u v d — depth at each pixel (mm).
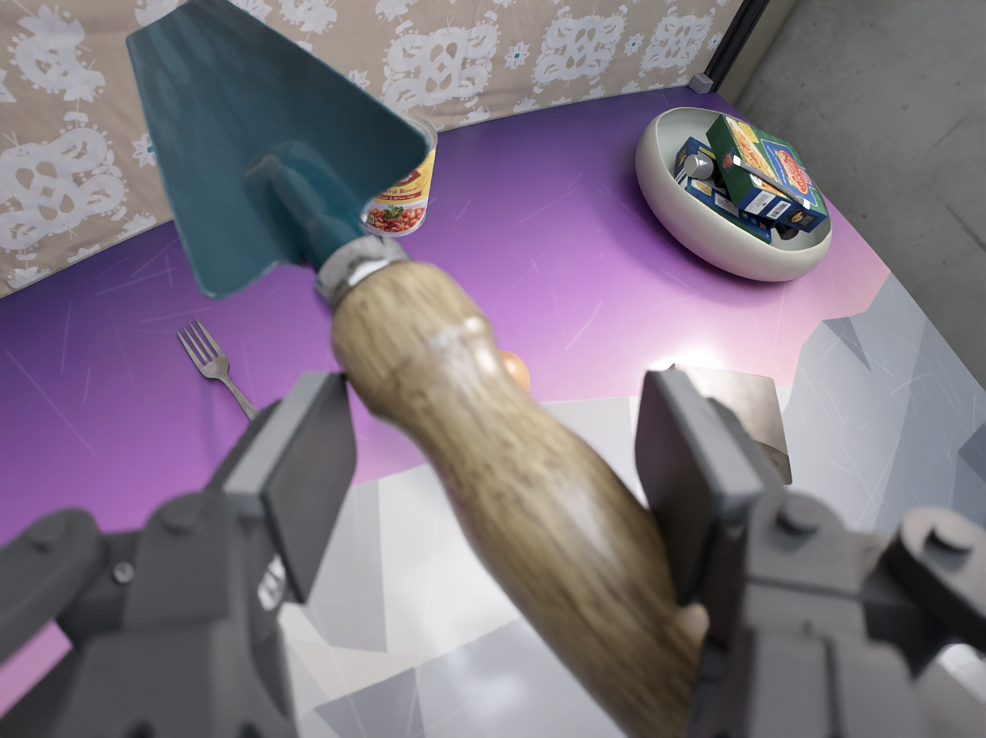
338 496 89
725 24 720
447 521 407
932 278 1290
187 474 379
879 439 538
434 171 587
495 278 529
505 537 77
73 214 398
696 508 65
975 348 1247
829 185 1465
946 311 1288
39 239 391
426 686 344
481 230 556
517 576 77
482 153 618
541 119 678
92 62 308
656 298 561
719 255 550
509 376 92
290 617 348
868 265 699
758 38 1311
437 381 85
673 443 75
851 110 1283
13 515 324
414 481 417
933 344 653
